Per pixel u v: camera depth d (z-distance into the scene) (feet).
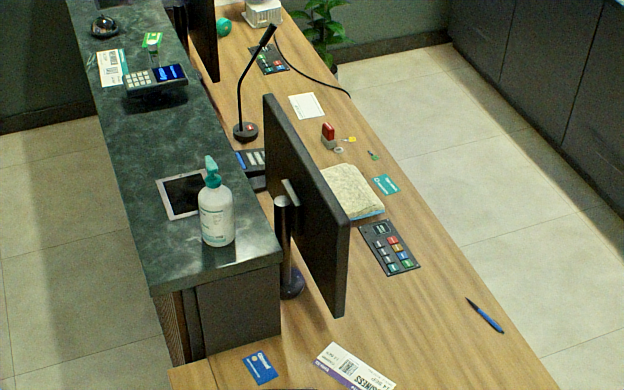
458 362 5.780
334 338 5.936
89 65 7.030
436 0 13.325
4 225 10.298
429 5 13.341
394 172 7.443
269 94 5.943
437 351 5.855
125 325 9.064
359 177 7.237
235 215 5.551
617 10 9.399
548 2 10.686
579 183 11.134
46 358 8.680
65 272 9.678
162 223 5.477
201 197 5.065
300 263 6.526
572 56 10.482
